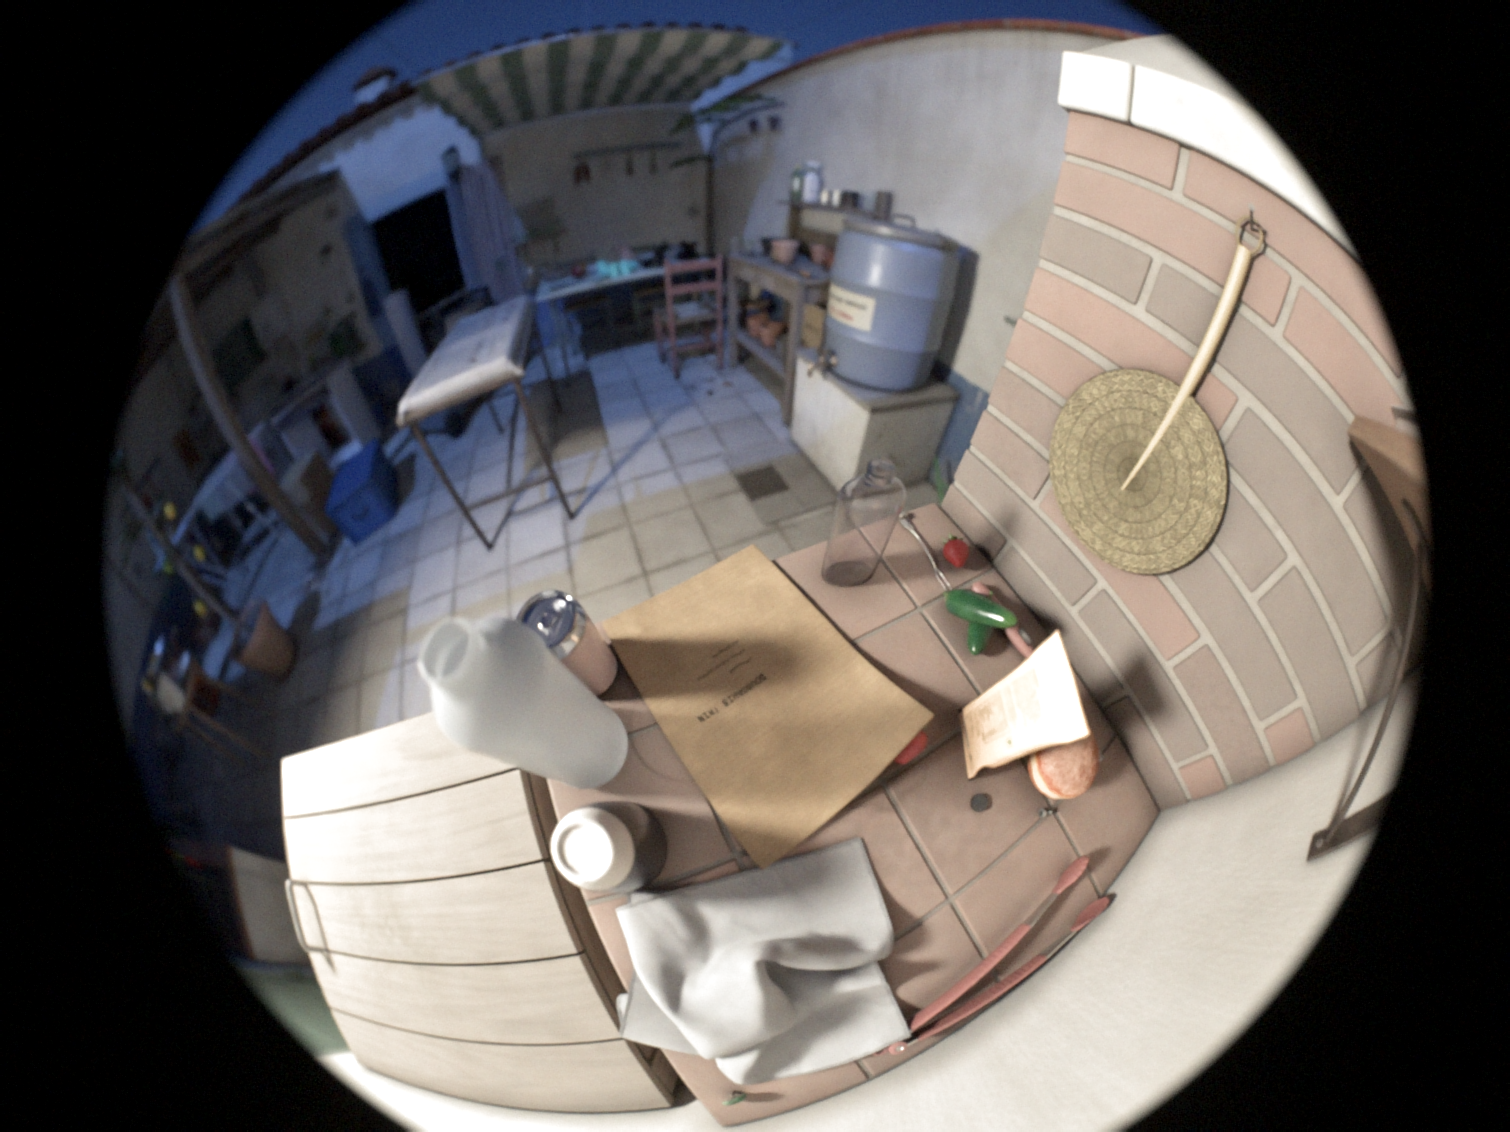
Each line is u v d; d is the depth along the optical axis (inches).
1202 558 8.38
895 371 53.64
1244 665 6.78
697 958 8.40
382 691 42.36
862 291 45.71
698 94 63.94
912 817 11.86
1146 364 8.35
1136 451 9.75
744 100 48.57
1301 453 3.58
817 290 62.48
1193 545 8.39
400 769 12.68
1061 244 8.93
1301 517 4.03
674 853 10.96
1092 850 9.96
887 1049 5.73
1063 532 14.69
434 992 5.82
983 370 53.36
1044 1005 5.03
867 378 55.78
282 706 34.37
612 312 131.05
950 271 41.64
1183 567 9.26
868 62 30.58
